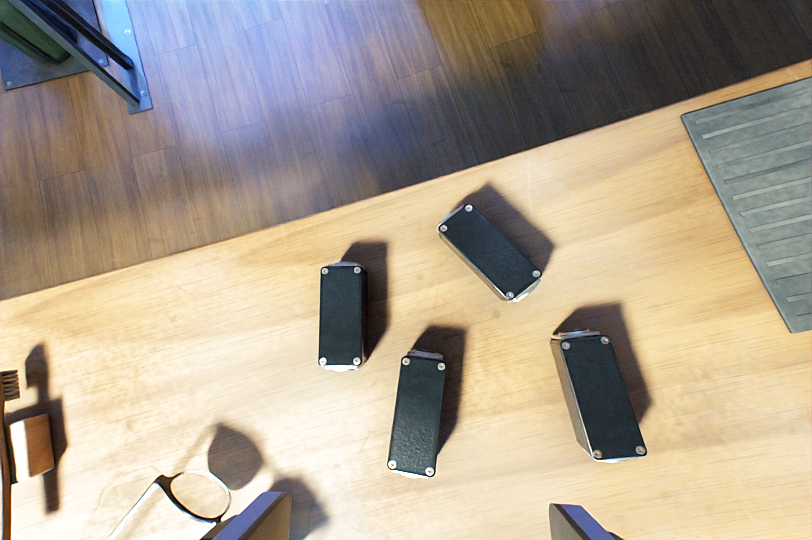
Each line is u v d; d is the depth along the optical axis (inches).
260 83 57.35
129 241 54.59
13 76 61.21
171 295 13.61
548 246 12.56
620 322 11.90
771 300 11.63
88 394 13.22
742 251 11.95
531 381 11.83
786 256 11.70
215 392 12.79
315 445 12.14
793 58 49.74
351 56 56.62
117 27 61.21
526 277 11.25
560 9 54.41
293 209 53.04
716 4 52.09
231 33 59.41
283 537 3.46
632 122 13.06
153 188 55.82
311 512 11.79
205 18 60.33
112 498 12.50
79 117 59.18
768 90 12.68
